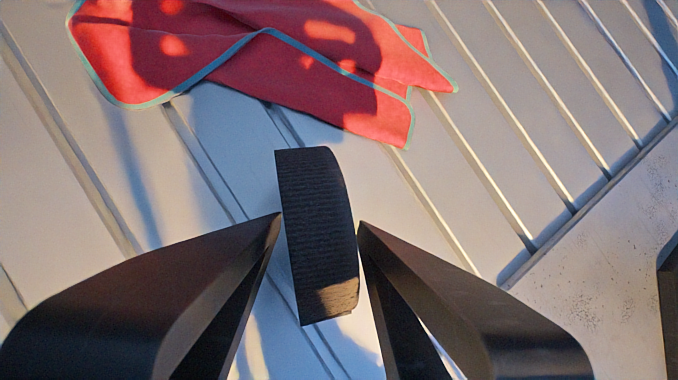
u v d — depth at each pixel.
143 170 0.157
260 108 0.179
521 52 0.245
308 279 0.088
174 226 0.155
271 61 0.184
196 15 0.176
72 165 0.151
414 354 0.073
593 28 0.268
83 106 0.157
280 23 0.178
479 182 0.205
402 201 0.189
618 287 0.204
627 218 0.219
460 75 0.221
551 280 0.192
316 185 0.093
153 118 0.164
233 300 0.077
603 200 0.217
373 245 0.094
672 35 0.295
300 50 0.184
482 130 0.215
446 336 0.051
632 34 0.280
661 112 0.271
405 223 0.186
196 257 0.056
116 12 0.167
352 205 0.180
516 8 0.250
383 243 0.085
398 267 0.073
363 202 0.182
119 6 0.166
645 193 0.228
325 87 0.189
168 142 0.163
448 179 0.200
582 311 0.193
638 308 0.204
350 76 0.196
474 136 0.212
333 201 0.091
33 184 0.144
